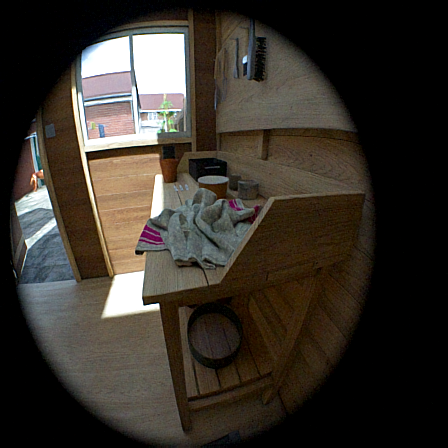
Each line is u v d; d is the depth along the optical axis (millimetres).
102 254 1601
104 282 1622
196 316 962
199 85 1248
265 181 759
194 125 1320
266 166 739
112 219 1499
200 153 1367
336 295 477
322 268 431
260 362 745
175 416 762
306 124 483
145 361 1008
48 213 3460
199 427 716
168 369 969
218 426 715
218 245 421
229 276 330
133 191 1449
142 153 1353
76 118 1126
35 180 5610
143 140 1288
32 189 6135
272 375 698
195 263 385
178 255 366
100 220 1480
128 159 1348
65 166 1258
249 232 312
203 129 1377
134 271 1740
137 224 1563
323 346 524
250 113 807
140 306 1379
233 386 681
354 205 336
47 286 1548
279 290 794
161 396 843
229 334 881
